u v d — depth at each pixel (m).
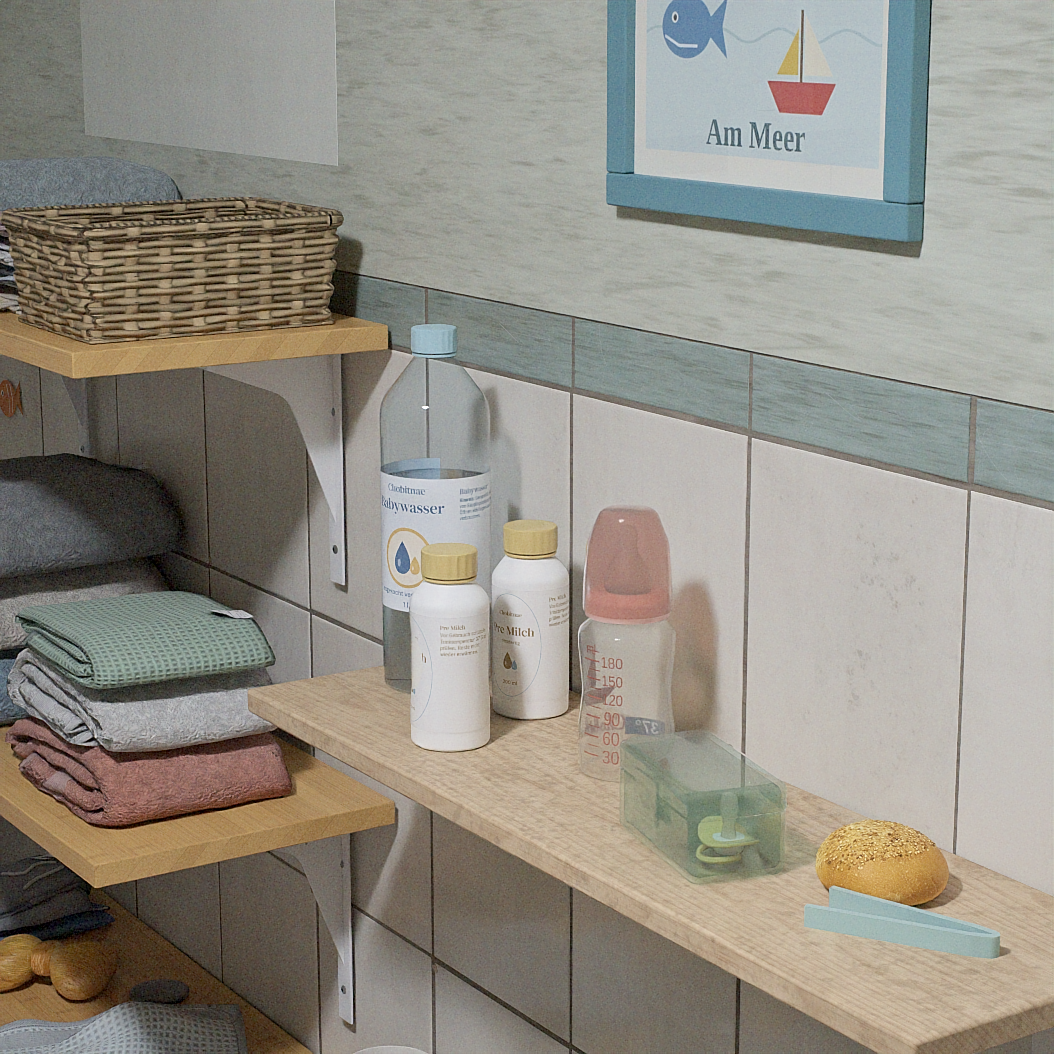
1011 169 1.305
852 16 1.389
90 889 2.501
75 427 2.482
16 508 2.176
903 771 1.444
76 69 2.364
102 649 1.915
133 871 1.856
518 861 1.837
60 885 2.474
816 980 1.227
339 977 2.101
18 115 2.508
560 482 1.721
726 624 1.575
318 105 1.955
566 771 1.556
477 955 1.909
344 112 1.921
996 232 1.321
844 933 1.287
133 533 2.210
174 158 2.200
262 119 2.041
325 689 1.739
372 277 1.918
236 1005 2.272
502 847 1.462
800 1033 1.562
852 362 1.436
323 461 1.984
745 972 1.265
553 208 1.686
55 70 2.409
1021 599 1.340
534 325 1.725
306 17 1.953
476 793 1.514
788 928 1.295
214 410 2.195
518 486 1.770
